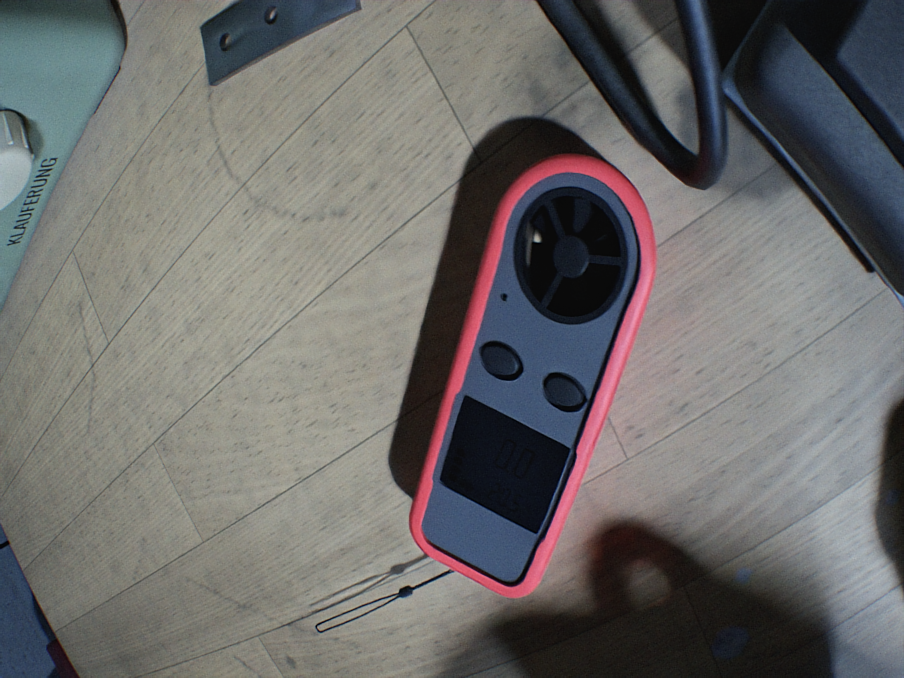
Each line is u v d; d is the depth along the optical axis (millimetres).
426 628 204
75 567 283
